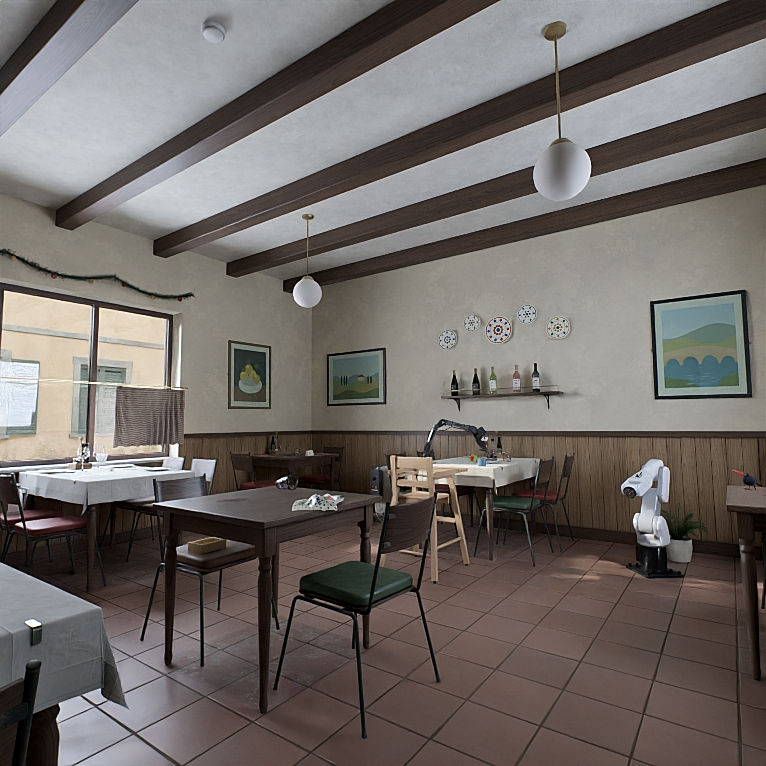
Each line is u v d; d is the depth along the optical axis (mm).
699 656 2328
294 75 2600
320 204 4320
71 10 2101
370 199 4232
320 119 3110
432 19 2161
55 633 940
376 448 6188
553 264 5025
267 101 2719
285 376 6530
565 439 4847
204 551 2532
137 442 4795
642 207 4083
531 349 5102
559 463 4861
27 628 909
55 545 4202
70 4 2112
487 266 5456
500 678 2147
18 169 3677
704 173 3821
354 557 4107
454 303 5670
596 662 2282
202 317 5543
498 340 5291
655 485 4361
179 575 3657
